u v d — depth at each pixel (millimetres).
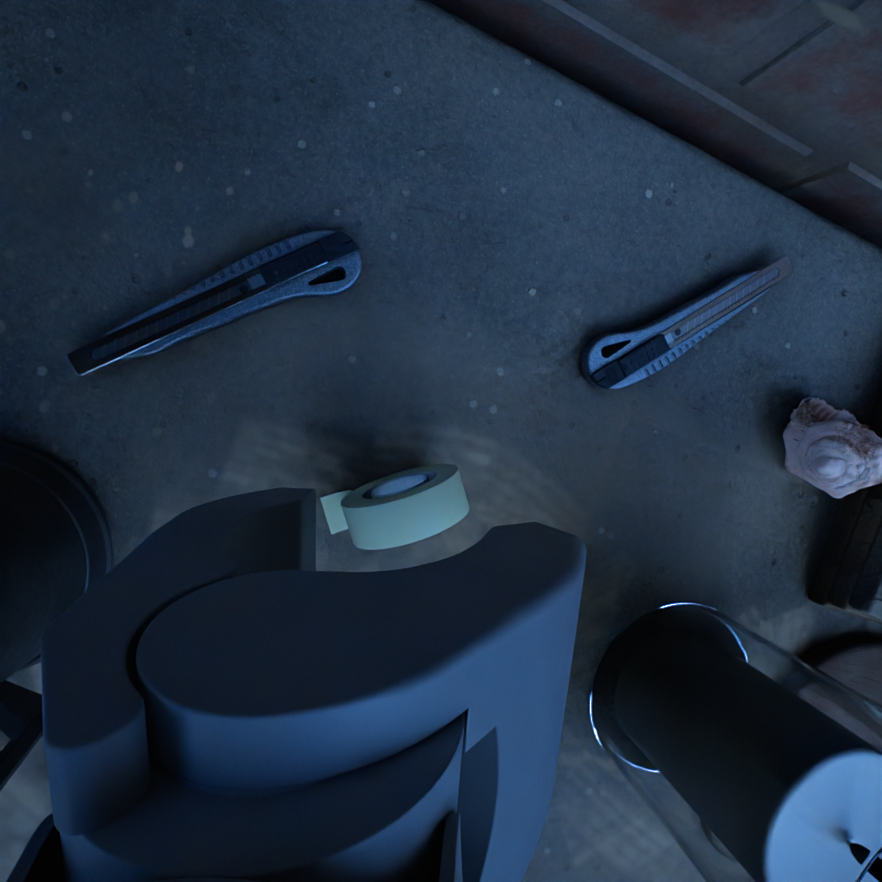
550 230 298
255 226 266
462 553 132
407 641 97
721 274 323
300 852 74
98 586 107
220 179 261
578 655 330
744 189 320
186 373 267
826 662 355
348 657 92
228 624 98
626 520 327
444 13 275
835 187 343
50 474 249
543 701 126
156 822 77
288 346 276
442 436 298
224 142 259
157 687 83
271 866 72
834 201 356
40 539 223
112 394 261
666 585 338
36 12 238
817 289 338
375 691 85
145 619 99
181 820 77
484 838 120
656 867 359
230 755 80
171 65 251
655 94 316
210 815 78
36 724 218
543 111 290
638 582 334
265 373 275
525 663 113
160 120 253
